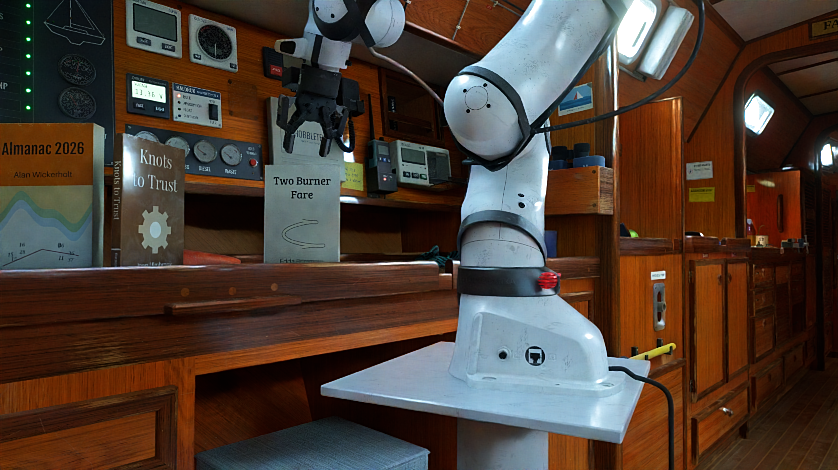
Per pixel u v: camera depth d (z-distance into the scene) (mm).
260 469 950
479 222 665
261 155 1241
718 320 2133
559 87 650
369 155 1462
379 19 871
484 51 1492
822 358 3857
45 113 943
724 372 2160
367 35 871
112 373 601
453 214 1796
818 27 2321
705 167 2639
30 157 819
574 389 598
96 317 573
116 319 604
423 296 965
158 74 1099
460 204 1747
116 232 737
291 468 955
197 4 1180
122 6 1066
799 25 2380
